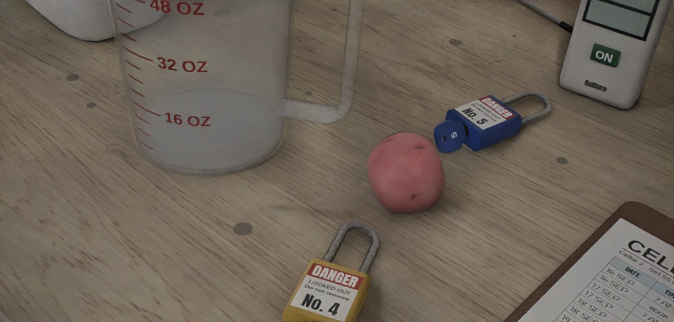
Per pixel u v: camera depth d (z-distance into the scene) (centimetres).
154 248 48.9
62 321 44.0
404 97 64.0
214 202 52.6
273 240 50.1
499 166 57.6
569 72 64.9
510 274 49.0
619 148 60.3
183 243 49.4
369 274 48.3
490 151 59.0
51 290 45.7
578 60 63.9
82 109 59.9
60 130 57.7
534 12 77.3
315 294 44.2
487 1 78.6
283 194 53.6
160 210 51.6
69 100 60.7
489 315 46.3
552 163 58.3
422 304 46.6
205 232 50.3
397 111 62.3
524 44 72.1
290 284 47.2
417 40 71.5
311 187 54.4
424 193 50.8
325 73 66.1
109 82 63.0
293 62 67.2
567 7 78.6
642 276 49.0
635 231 52.3
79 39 67.9
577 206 54.6
